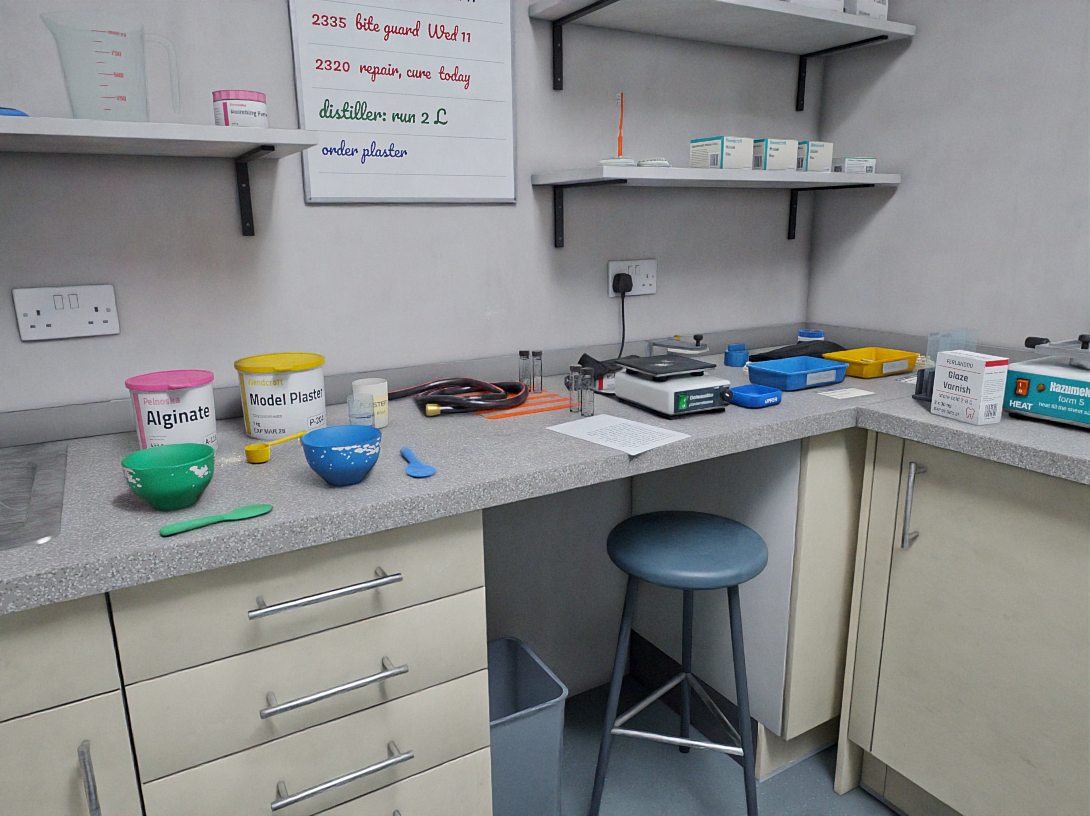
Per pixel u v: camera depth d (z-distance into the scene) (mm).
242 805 1019
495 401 1425
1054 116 1582
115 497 1023
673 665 1947
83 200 1256
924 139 1830
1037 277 1652
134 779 938
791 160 1753
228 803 1008
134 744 949
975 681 1363
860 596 1558
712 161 1673
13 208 1211
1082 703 1210
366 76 1435
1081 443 1199
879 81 1911
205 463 970
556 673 1999
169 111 1293
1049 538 1219
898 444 1433
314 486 1054
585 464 1147
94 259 1281
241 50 1329
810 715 1657
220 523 928
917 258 1887
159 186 1308
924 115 1822
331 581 1018
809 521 1516
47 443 1272
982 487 1304
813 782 1718
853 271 2051
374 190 1486
